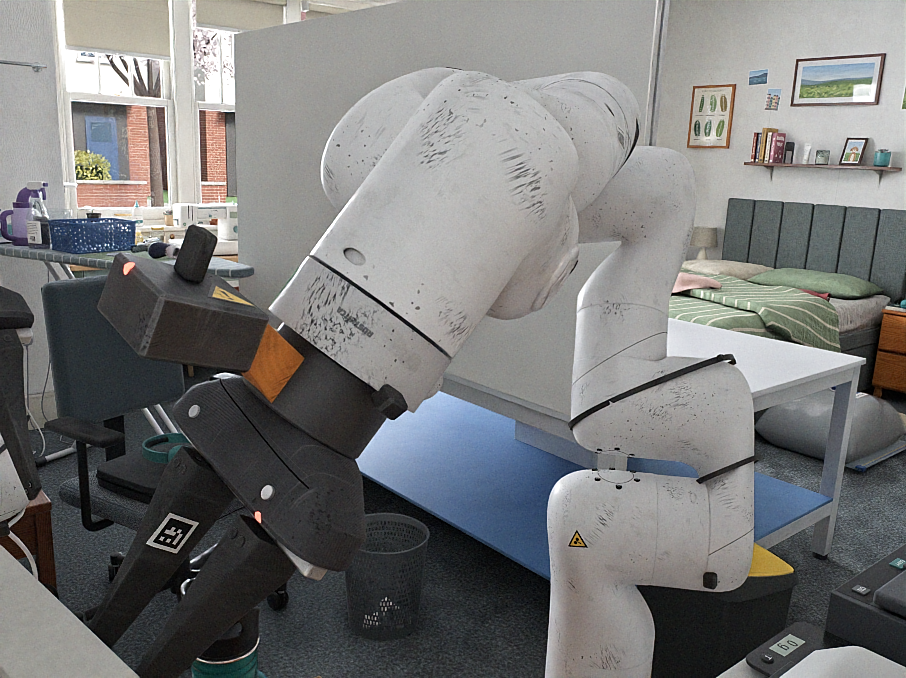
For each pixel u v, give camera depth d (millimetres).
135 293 264
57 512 2910
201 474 340
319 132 2613
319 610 2356
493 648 2207
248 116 2971
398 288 305
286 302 317
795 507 2634
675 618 1806
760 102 5524
